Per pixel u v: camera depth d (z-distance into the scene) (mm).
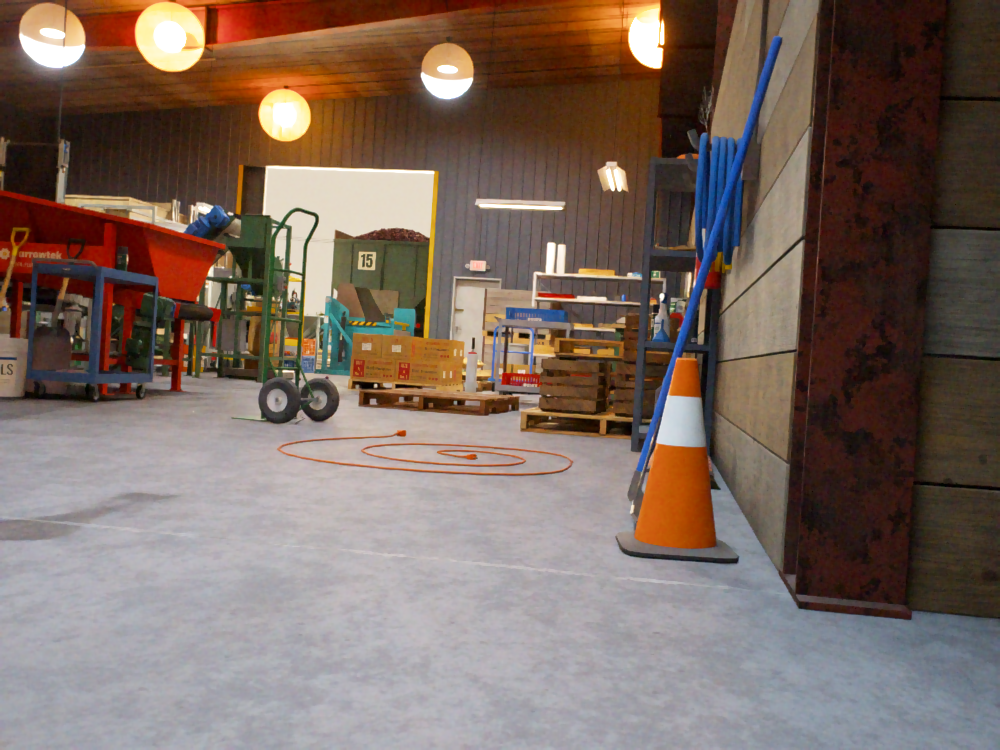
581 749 1064
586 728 1126
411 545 2142
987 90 1802
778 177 2592
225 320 11033
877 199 1804
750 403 2964
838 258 1815
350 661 1315
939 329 1816
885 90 1801
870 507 1807
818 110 2002
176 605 1537
